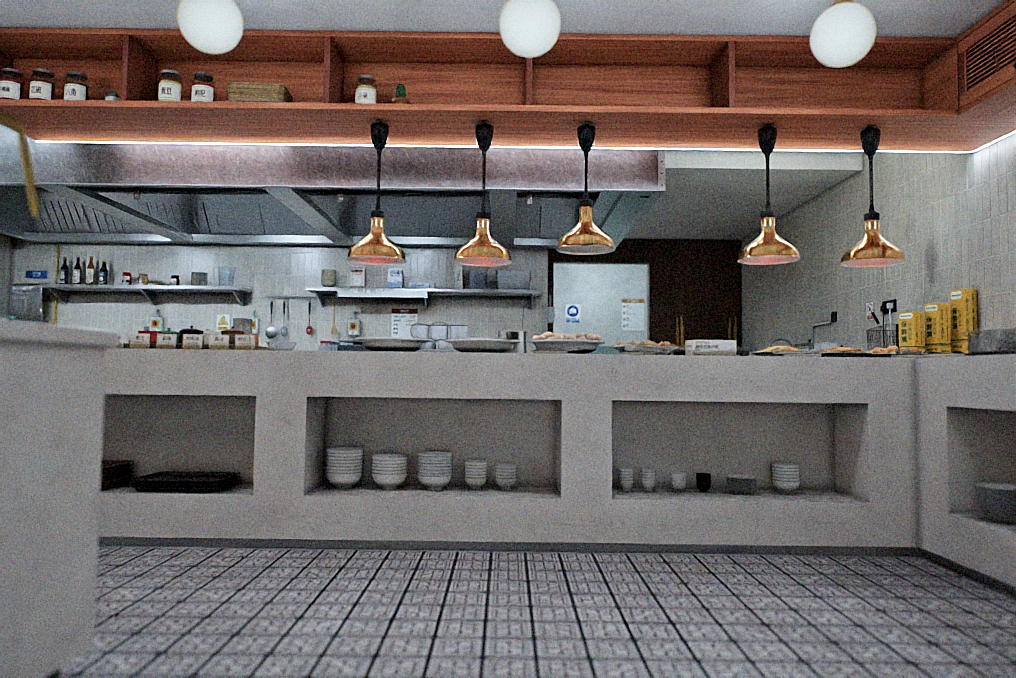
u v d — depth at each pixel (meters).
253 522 3.245
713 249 8.202
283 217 6.437
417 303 6.648
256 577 2.791
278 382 3.282
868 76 3.870
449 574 2.866
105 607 2.417
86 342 1.745
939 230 4.440
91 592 1.805
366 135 3.952
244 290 6.469
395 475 3.421
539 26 2.698
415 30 3.572
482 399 3.634
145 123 3.803
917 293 4.671
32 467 1.574
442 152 4.562
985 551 2.790
